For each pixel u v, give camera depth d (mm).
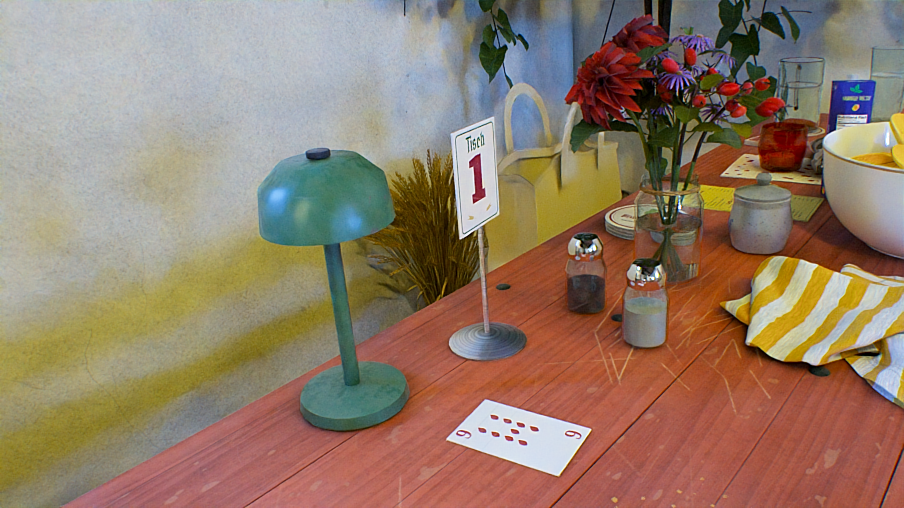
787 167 1072
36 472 1301
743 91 646
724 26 1784
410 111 1861
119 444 1419
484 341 635
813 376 554
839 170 742
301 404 559
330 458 506
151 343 1431
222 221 1501
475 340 639
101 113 1268
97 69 1248
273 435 539
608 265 800
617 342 632
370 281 1873
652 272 589
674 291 721
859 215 734
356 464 498
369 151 1778
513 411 542
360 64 1698
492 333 644
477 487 465
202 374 1537
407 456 502
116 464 1422
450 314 714
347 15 1642
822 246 801
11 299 1213
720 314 666
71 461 1349
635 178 2394
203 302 1503
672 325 653
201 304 1500
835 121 917
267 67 1509
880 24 1763
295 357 1729
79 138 1248
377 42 1727
